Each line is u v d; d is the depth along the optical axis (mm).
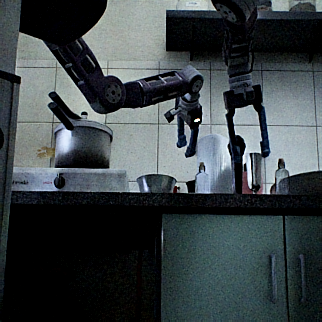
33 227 1893
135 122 2367
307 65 2430
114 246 2122
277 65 2431
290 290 1616
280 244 1648
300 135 2351
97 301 2191
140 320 2172
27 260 2231
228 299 1610
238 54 1661
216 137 1829
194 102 2036
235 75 1698
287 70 2425
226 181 1816
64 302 1839
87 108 2384
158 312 1621
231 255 1641
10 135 1264
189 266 1633
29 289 1863
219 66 2430
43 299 1867
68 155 1936
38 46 2463
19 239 2044
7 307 1815
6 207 1226
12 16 1343
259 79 2415
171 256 1641
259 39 2361
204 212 1710
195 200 1669
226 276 1626
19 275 1946
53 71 2426
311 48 2399
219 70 2426
